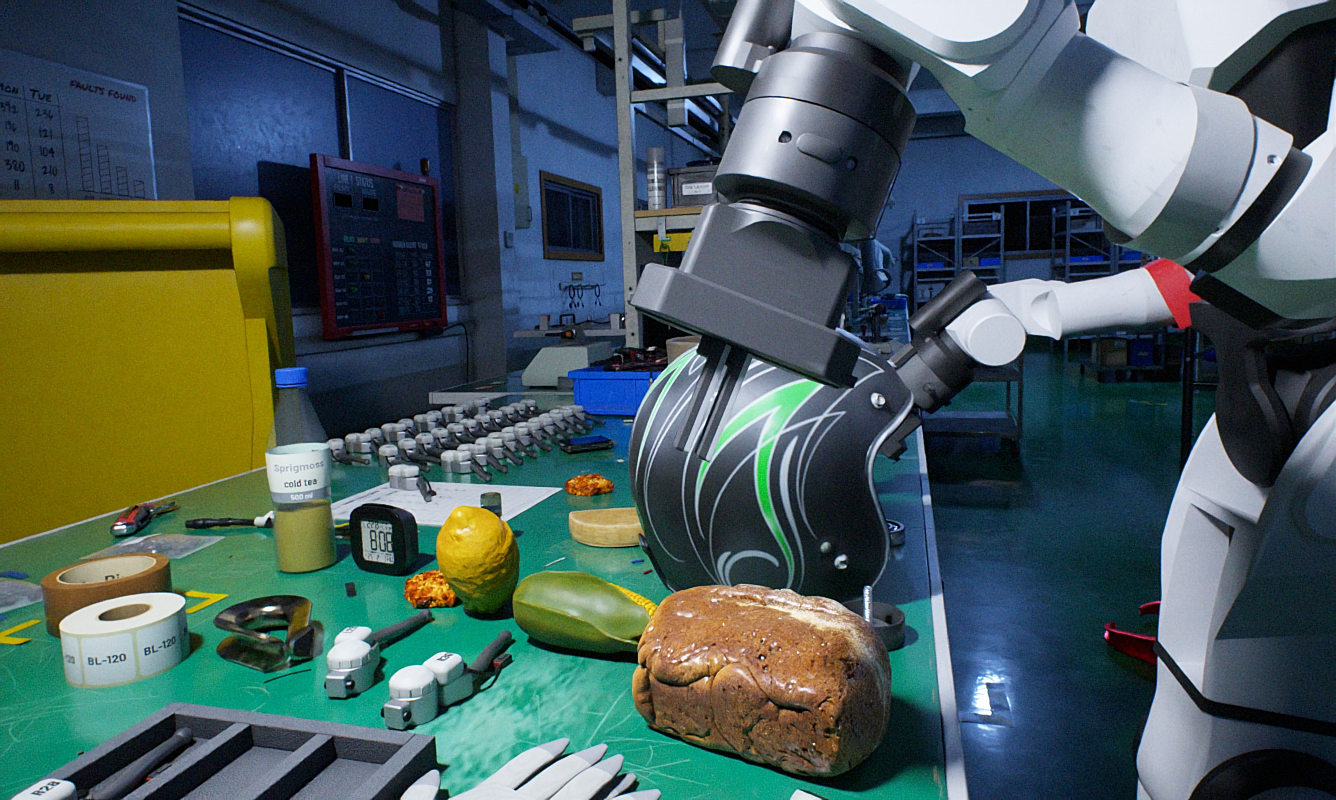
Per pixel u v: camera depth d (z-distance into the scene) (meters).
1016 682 2.283
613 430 1.789
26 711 0.637
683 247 2.333
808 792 0.465
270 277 1.665
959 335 1.014
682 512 0.751
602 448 1.572
